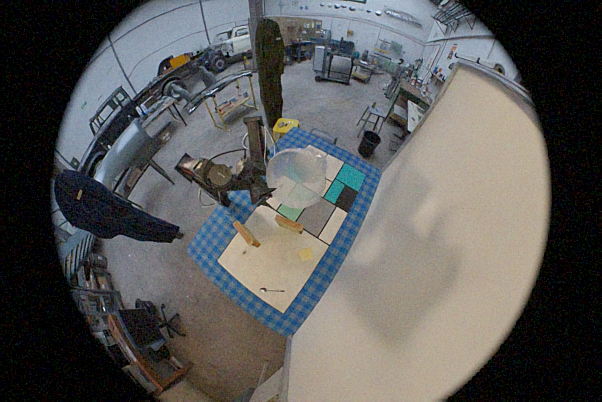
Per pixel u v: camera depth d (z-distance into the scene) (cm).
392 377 6.4
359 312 29.5
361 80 355.5
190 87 358.7
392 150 214.1
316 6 333.2
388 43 375.8
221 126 224.6
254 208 85.3
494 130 8.4
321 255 74.7
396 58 424.8
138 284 98.9
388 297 24.2
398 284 24.2
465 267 10.2
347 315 33.2
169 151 206.1
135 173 165.7
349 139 217.6
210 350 82.2
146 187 170.7
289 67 380.1
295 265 72.1
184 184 175.0
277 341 100.0
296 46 387.6
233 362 79.1
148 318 53.2
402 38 306.2
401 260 28.8
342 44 486.3
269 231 79.7
